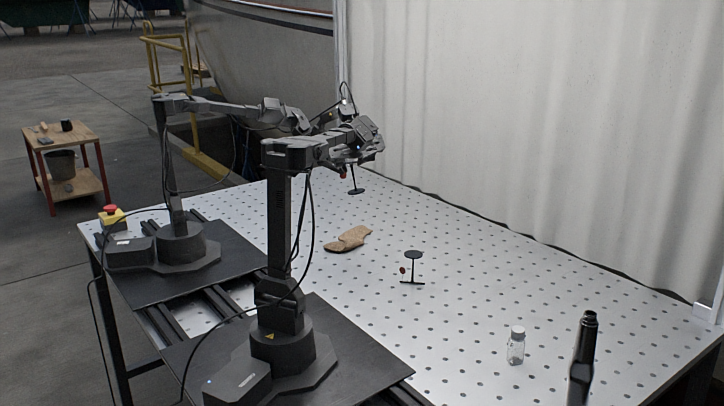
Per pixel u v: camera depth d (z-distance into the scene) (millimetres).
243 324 1240
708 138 1280
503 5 1634
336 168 1520
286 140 1043
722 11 1188
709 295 1362
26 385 2347
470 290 1454
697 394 1369
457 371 1157
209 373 1088
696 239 1353
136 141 5844
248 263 1505
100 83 9098
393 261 1605
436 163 2053
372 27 2150
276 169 987
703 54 1234
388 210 1955
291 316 1048
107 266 1477
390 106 2154
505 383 1122
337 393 1033
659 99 1340
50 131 4218
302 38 2948
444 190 2028
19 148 5639
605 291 1444
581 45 1463
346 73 2305
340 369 1096
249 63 3708
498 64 1699
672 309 1364
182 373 1089
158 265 1480
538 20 1541
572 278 1507
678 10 1259
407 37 1991
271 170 995
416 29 1953
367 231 1773
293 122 1538
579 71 1487
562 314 1348
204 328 1307
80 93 8318
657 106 1348
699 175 1316
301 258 1627
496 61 1705
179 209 1444
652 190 1405
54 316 2825
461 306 1384
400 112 2133
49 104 7607
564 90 1526
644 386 1110
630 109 1399
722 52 1212
